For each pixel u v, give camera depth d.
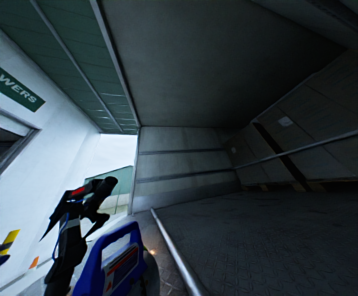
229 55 1.312
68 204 0.269
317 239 0.371
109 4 0.838
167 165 1.974
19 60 1.929
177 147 2.278
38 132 2.187
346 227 0.412
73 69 2.265
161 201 1.592
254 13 1.003
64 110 2.811
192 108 2.120
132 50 1.127
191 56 1.261
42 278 0.394
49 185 2.367
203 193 1.805
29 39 1.790
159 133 2.403
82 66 2.227
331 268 0.261
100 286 0.150
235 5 0.939
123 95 2.991
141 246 0.238
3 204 1.672
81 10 1.568
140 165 1.859
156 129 2.456
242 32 1.122
